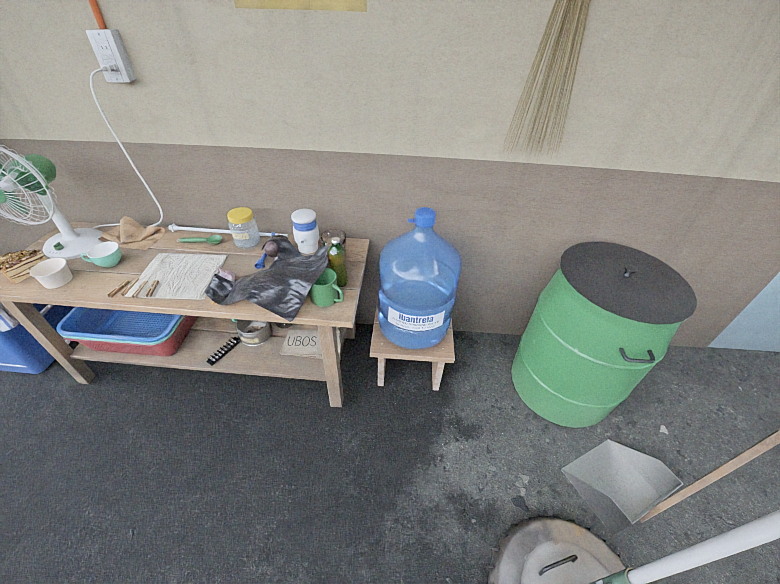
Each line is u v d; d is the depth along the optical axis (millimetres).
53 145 1160
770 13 800
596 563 911
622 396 1133
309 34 909
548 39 823
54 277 1026
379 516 1066
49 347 1211
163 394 1347
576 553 927
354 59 941
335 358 1126
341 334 1411
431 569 970
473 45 900
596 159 1071
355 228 1304
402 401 1359
